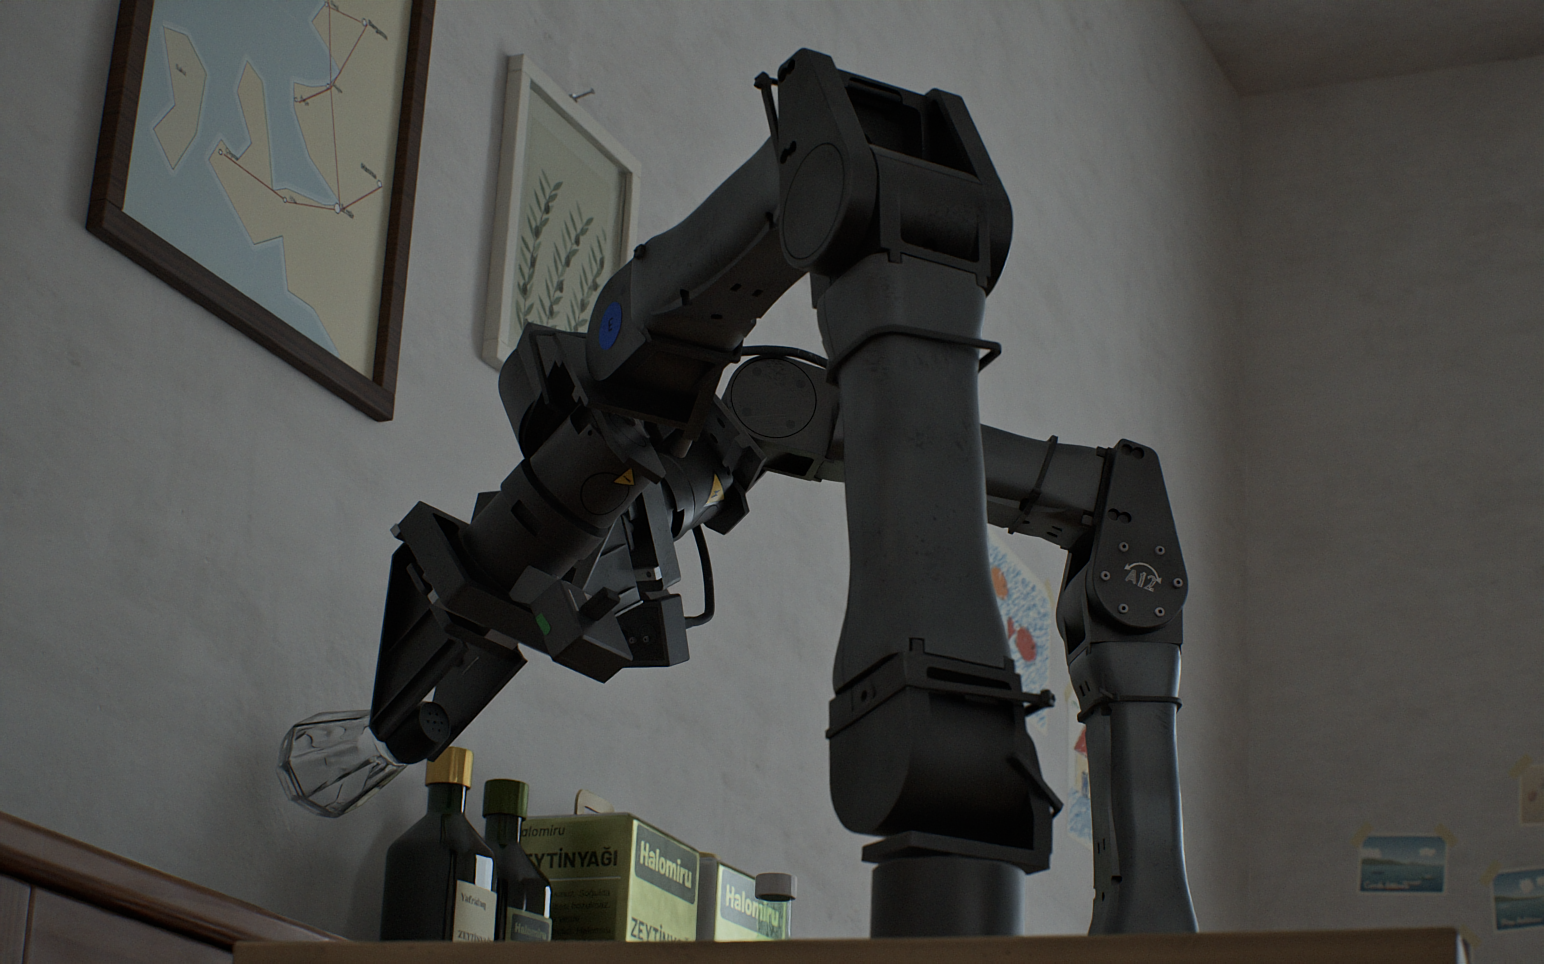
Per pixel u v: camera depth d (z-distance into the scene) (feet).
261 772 7.081
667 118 9.679
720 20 10.172
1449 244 16.412
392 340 7.777
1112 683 5.799
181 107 7.010
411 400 7.942
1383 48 16.597
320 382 7.494
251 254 7.241
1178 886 5.685
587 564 5.387
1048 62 13.740
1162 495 5.901
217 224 7.111
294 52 7.517
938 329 4.090
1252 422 16.544
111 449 6.645
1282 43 16.607
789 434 5.874
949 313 4.108
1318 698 15.834
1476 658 15.543
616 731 8.881
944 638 3.844
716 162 10.016
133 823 6.573
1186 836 14.582
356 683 7.532
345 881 7.379
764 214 4.483
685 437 4.989
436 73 8.248
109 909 4.230
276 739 7.158
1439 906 15.171
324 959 3.235
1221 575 15.714
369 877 7.488
